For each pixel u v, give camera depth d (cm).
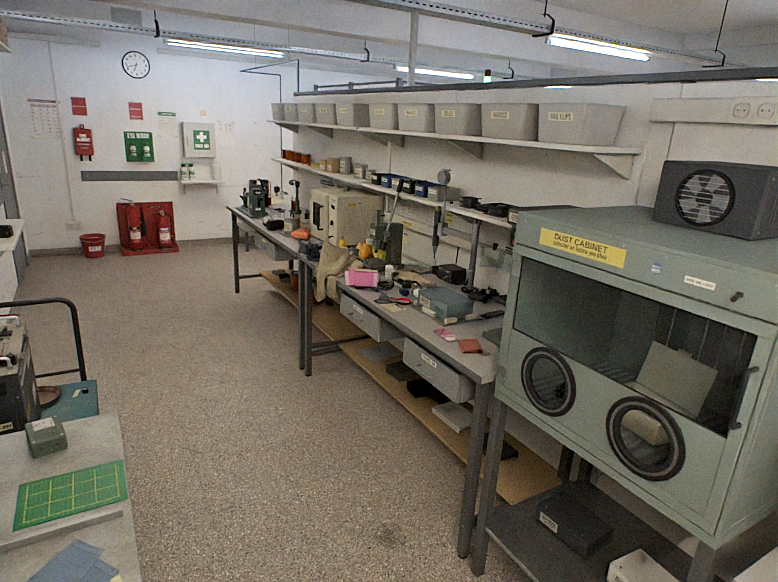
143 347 395.8
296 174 516.2
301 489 254.6
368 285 271.9
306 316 350.5
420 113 277.0
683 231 146.7
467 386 207.0
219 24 636.9
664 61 702.3
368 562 214.8
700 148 178.0
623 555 192.4
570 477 247.2
